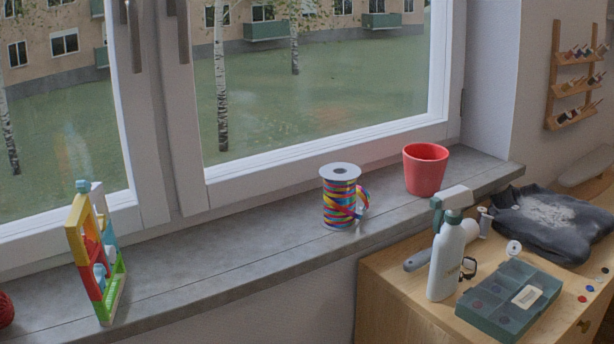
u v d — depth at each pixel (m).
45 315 0.622
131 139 0.746
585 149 1.524
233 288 0.720
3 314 0.546
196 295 0.699
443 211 0.703
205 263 0.781
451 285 0.782
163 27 0.710
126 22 0.663
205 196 0.869
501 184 1.091
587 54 1.188
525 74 1.090
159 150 0.808
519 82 1.084
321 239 0.851
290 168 0.961
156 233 0.859
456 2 1.076
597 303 0.865
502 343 0.666
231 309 0.797
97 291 0.588
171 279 0.736
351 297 0.976
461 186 0.727
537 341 0.659
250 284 0.736
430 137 1.184
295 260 0.790
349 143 1.047
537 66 1.117
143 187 0.788
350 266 0.937
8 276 0.694
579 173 1.212
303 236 0.862
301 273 0.793
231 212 0.944
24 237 0.676
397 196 1.002
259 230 0.884
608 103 1.562
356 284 0.969
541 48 1.104
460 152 1.233
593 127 1.516
